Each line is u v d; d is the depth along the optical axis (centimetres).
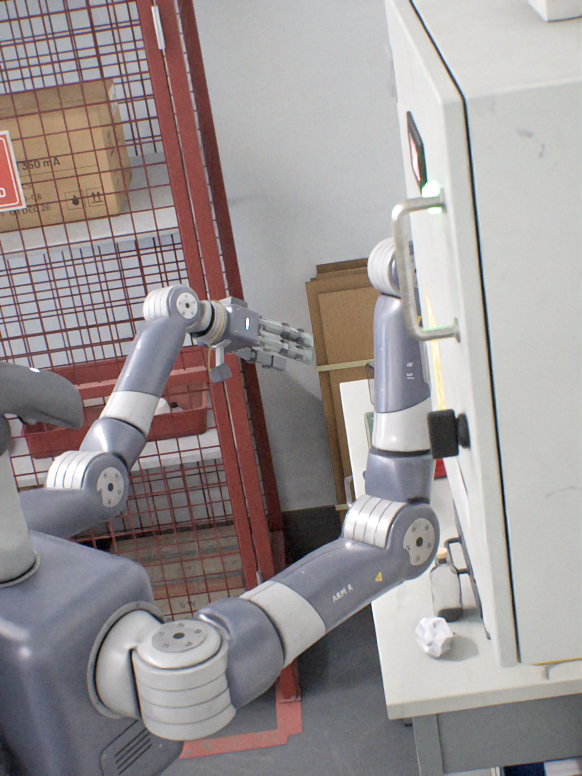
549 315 104.5
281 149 314.7
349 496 246.0
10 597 156.3
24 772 158.2
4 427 153.2
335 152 315.3
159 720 150.8
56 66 305.8
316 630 160.8
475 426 108.2
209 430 293.4
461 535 204.2
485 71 102.7
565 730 188.8
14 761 158.5
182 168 257.8
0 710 155.5
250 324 225.5
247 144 314.0
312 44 305.3
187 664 148.4
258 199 319.3
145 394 211.1
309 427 343.3
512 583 114.7
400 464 169.6
